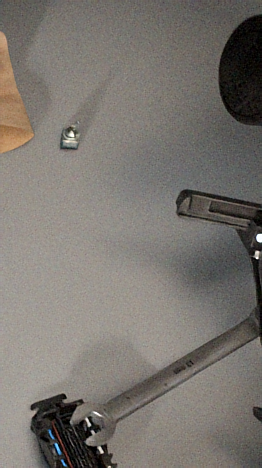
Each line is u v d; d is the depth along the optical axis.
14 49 0.875
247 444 0.751
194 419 0.754
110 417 0.673
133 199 0.826
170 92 0.876
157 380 0.697
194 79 0.885
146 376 0.763
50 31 0.887
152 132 0.856
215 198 0.688
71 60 0.877
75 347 0.766
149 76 0.880
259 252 0.675
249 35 0.618
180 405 0.757
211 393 0.764
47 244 0.800
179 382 0.702
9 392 0.745
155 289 0.795
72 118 0.852
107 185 0.829
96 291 0.788
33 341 0.764
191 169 0.845
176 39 0.900
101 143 0.845
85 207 0.818
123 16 0.904
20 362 0.756
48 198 0.817
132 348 0.771
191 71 0.888
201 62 0.893
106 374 0.760
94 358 0.764
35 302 0.778
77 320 0.776
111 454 0.699
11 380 0.749
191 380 0.766
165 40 0.899
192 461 0.740
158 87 0.876
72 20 0.895
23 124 0.820
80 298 0.784
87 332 0.772
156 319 0.784
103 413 0.674
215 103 0.877
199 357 0.716
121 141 0.848
